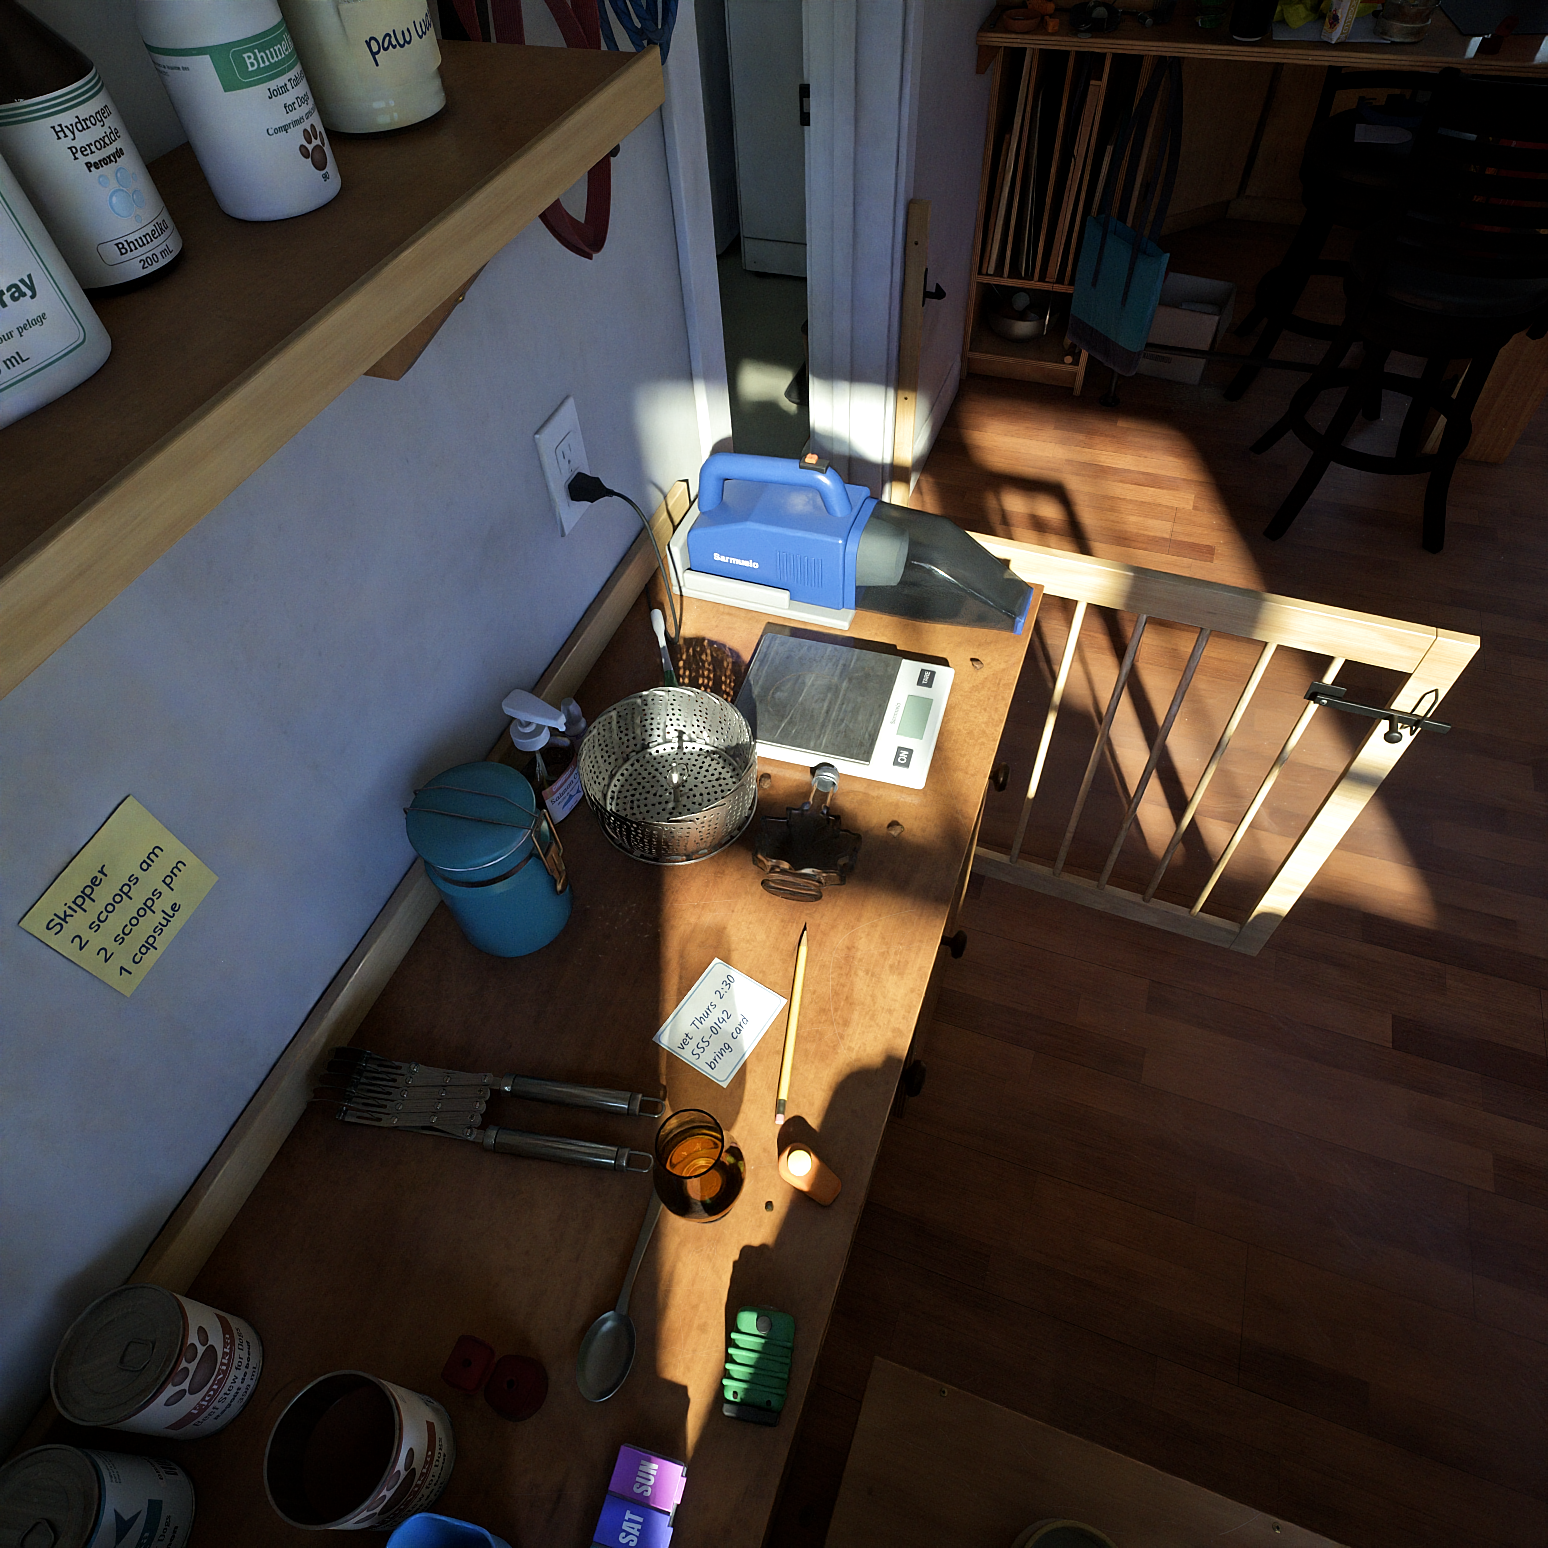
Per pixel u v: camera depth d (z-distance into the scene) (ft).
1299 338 9.747
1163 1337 4.578
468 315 2.504
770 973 2.774
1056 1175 5.041
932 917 2.857
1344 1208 4.877
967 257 8.536
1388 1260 4.727
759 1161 2.460
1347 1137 5.083
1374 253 6.397
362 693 2.480
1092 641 7.346
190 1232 2.300
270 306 1.302
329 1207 2.445
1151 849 6.208
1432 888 5.939
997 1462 2.580
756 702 3.296
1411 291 6.439
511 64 1.842
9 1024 1.791
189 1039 2.217
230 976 2.289
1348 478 8.369
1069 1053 5.429
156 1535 1.950
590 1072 2.623
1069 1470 2.562
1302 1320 4.592
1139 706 6.935
